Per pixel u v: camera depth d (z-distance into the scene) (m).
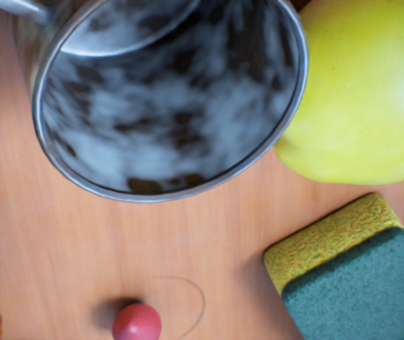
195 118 0.334
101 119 0.334
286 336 0.516
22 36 0.289
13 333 0.453
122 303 0.461
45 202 0.408
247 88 0.326
